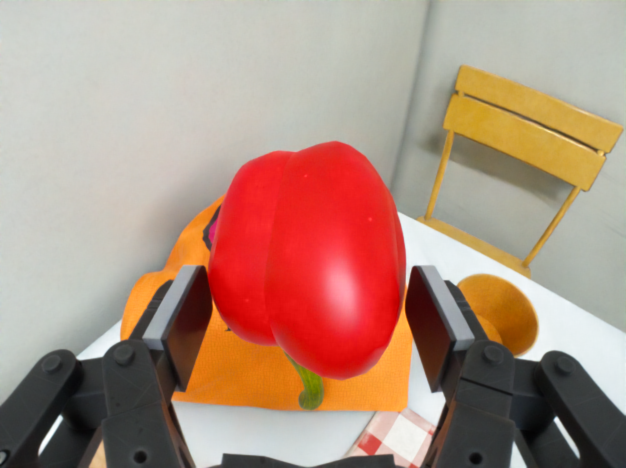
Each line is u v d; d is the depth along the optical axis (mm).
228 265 101
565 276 837
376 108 708
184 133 337
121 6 213
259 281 98
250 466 50
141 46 248
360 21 495
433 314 88
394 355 281
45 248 257
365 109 666
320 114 537
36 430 50
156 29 250
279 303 93
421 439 266
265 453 260
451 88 781
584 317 358
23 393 56
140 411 52
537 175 754
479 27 643
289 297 91
